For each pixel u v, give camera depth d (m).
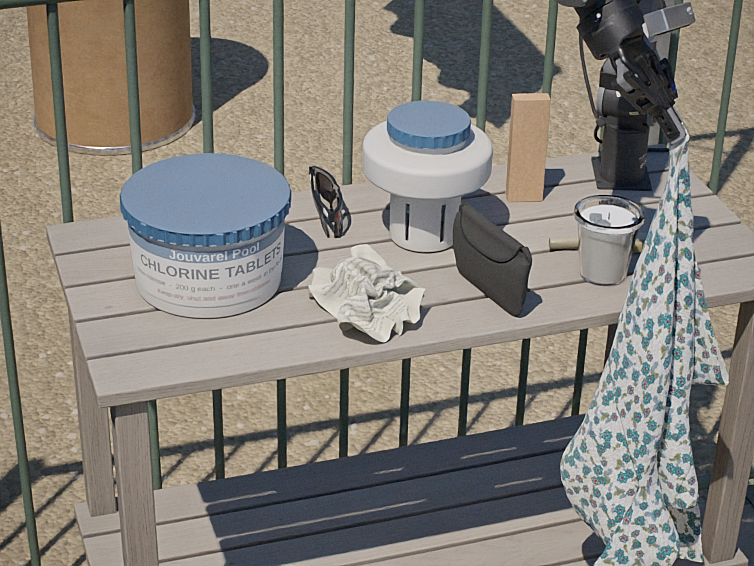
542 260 2.153
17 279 3.572
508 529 2.429
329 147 4.142
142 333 1.985
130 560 2.025
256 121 4.260
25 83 4.436
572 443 2.140
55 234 2.183
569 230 2.222
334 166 4.055
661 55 3.240
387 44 4.704
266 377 1.934
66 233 2.186
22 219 3.798
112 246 2.165
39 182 3.954
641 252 1.971
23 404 3.179
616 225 2.068
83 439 2.353
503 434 2.629
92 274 2.098
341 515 2.448
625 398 2.039
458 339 1.995
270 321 2.014
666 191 1.913
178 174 2.061
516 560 2.370
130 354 1.946
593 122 4.301
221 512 2.454
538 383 3.282
